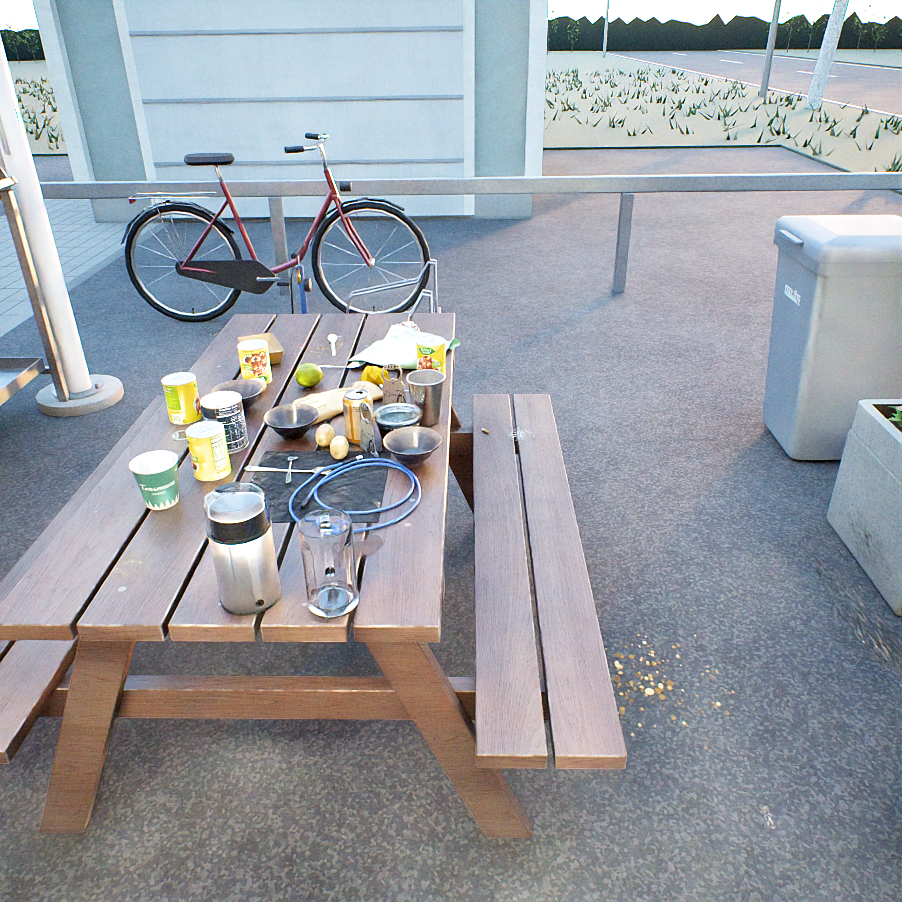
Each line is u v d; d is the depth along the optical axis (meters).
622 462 3.097
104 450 3.249
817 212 7.027
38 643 1.608
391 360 2.106
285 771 1.835
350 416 1.694
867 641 2.189
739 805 1.738
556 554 1.851
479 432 2.409
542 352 4.143
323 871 1.617
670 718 1.958
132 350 4.257
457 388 3.750
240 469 1.649
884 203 7.324
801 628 2.239
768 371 3.235
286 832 1.696
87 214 7.412
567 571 1.793
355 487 1.573
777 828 1.687
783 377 3.072
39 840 1.688
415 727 1.944
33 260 3.335
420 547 1.391
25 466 3.140
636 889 1.573
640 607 2.330
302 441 1.753
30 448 3.275
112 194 4.833
